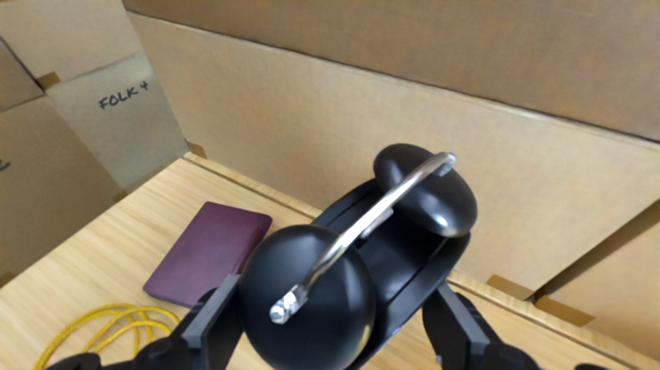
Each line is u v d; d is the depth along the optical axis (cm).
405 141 24.1
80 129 74.8
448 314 8.9
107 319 28.5
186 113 38.9
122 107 82.1
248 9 23.2
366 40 20.1
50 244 74.8
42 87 64.1
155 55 33.7
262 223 34.6
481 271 30.2
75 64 67.8
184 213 37.7
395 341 27.4
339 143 28.2
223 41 27.0
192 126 40.5
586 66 15.2
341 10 19.6
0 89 57.1
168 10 27.8
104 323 28.2
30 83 60.7
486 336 8.4
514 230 24.6
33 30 59.6
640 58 14.0
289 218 37.3
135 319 28.5
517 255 26.3
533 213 22.6
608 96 15.6
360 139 26.5
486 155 21.3
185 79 33.9
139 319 28.5
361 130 25.7
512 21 15.5
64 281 31.2
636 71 14.4
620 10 13.3
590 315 26.6
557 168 19.4
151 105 89.5
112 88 78.0
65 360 6.6
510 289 29.7
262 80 27.7
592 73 15.3
